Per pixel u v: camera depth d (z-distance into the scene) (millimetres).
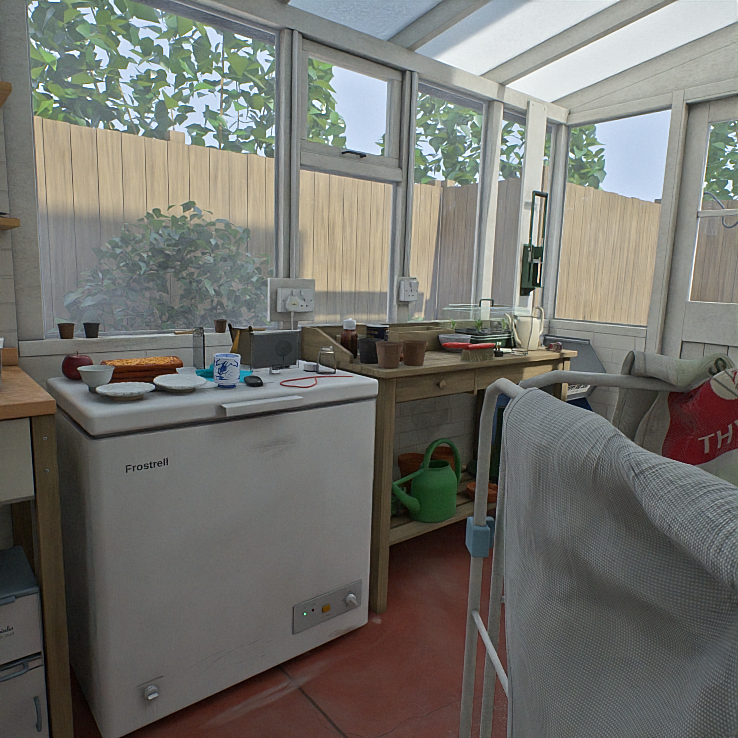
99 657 1326
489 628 582
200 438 1390
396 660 1737
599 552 293
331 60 2153
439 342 2380
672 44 2601
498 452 2558
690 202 2649
